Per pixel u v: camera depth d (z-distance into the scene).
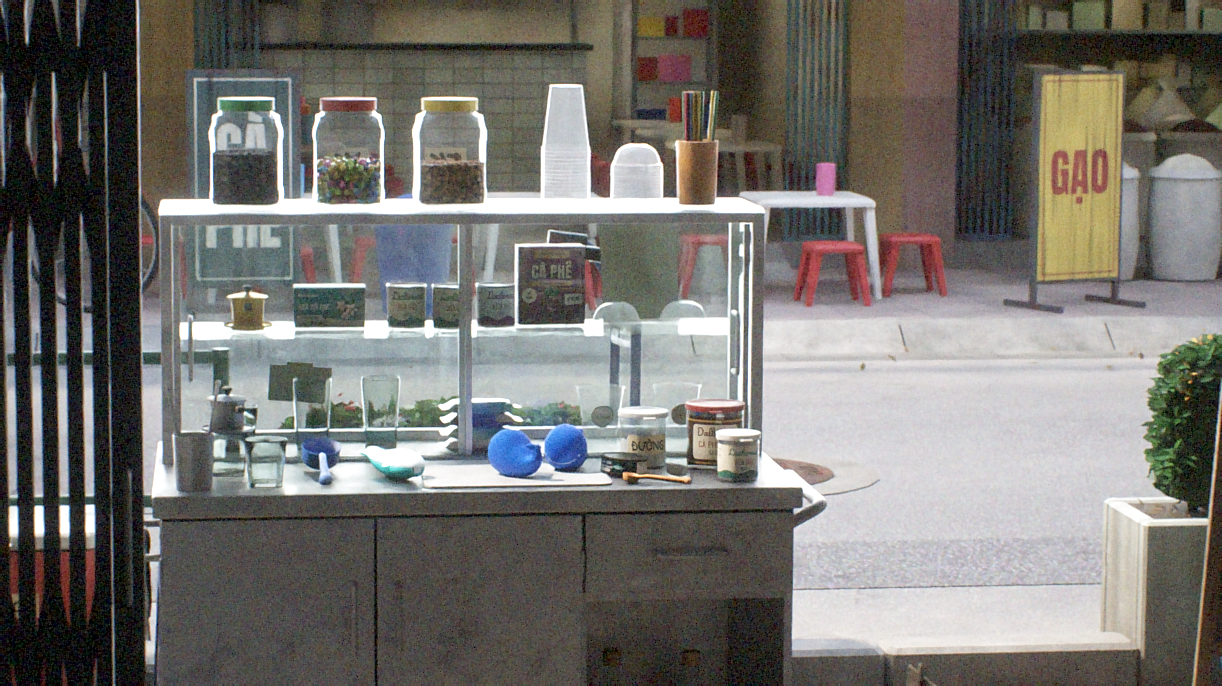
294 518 5.338
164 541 5.305
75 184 3.829
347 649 5.369
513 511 5.371
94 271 3.845
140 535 3.892
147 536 5.612
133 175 3.836
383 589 5.364
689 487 5.415
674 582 5.429
